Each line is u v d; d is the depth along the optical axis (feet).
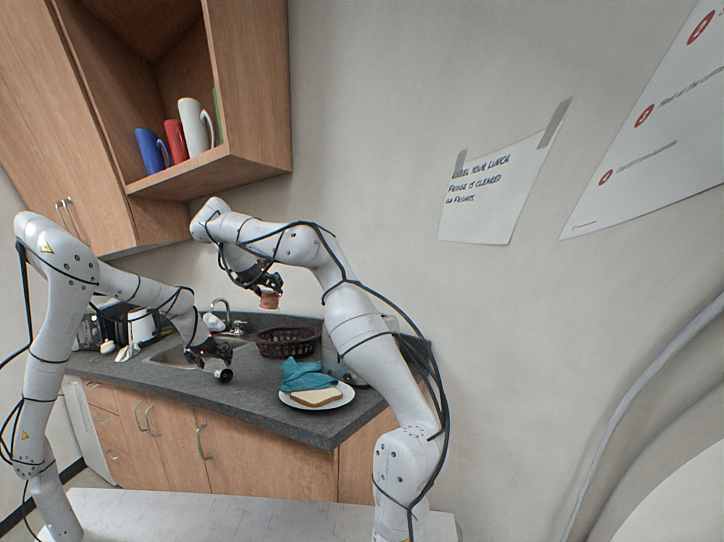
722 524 2.662
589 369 2.585
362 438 3.265
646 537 2.397
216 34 2.310
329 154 2.822
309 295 4.167
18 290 5.134
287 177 3.148
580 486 3.296
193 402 3.541
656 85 1.957
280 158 2.915
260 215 3.619
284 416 3.013
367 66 2.470
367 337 1.657
